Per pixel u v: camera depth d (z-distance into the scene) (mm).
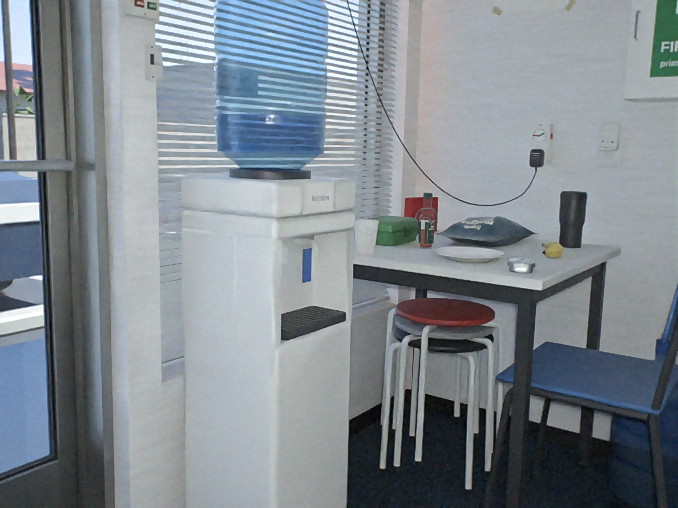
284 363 1537
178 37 1682
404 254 1927
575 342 2357
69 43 1553
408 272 1841
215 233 1576
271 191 1460
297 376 1582
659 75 1986
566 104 2287
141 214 1604
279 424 1546
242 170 1580
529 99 2358
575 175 2295
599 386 1706
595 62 2219
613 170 2223
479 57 2447
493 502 2026
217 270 1584
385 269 1883
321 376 1661
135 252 1602
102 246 1596
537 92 2339
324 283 1762
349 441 2419
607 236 2256
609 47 2189
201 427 1678
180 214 1748
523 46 2350
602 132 2197
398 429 2099
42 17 1518
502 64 2400
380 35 2526
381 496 2044
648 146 2154
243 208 1514
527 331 1655
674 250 2144
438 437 2471
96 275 1601
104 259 1605
